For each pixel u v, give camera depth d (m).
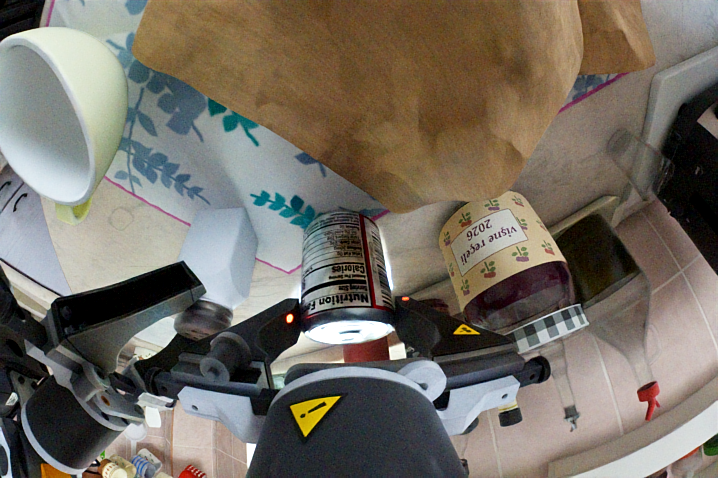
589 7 0.058
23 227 0.238
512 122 0.083
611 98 0.111
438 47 0.082
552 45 0.057
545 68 0.064
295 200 0.173
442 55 0.083
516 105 0.078
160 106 0.095
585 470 0.128
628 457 0.098
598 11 0.056
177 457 0.561
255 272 0.245
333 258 0.153
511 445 0.248
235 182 0.151
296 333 0.143
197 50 0.071
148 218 0.159
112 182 0.121
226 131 0.120
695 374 0.098
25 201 0.249
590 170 0.175
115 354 0.069
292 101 0.113
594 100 0.115
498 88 0.077
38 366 0.055
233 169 0.142
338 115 0.124
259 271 0.245
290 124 0.125
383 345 0.390
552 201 0.208
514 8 0.050
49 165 0.057
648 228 0.230
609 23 0.057
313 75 0.101
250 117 0.113
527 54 0.062
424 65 0.088
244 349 0.077
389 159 0.146
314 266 0.155
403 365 0.066
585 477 0.121
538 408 0.254
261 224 0.188
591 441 0.174
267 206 0.174
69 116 0.062
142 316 0.081
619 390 0.183
